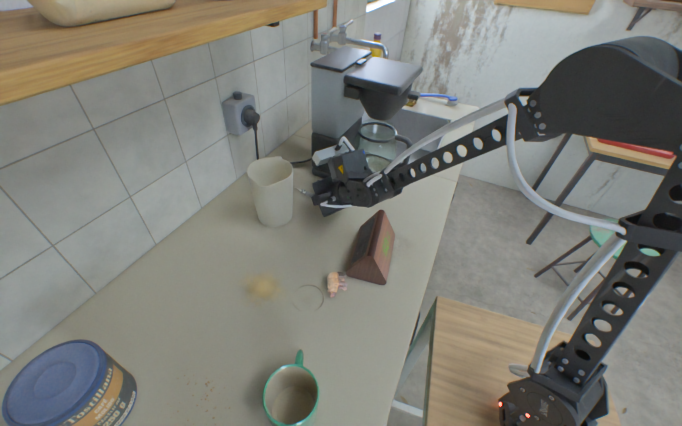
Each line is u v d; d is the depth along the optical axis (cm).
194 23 37.5
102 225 58.2
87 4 32.5
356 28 134.2
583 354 38.0
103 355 42.1
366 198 59.8
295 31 94.0
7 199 44.0
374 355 55.3
